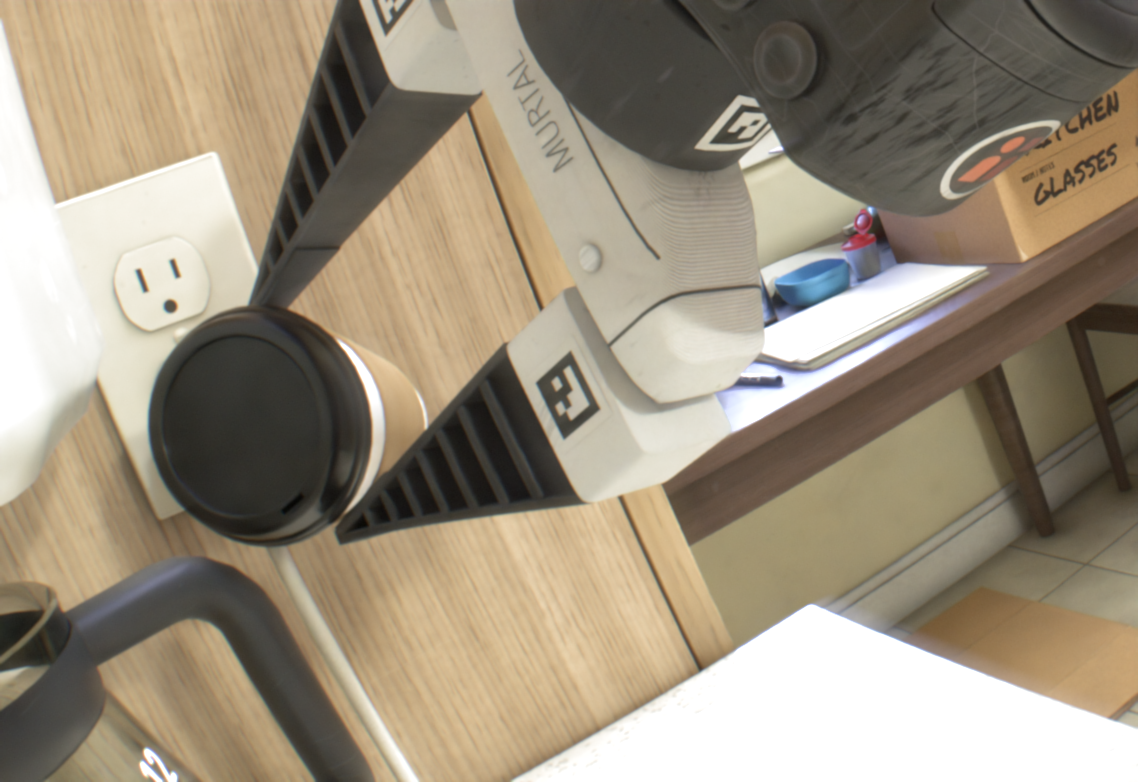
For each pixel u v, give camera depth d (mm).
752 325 229
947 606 2115
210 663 335
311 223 281
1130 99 1754
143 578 235
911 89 177
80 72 349
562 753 403
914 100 178
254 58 391
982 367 1516
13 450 162
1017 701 371
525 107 231
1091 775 314
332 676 361
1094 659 1770
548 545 425
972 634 1961
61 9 348
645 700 433
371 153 273
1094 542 2195
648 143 216
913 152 185
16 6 337
